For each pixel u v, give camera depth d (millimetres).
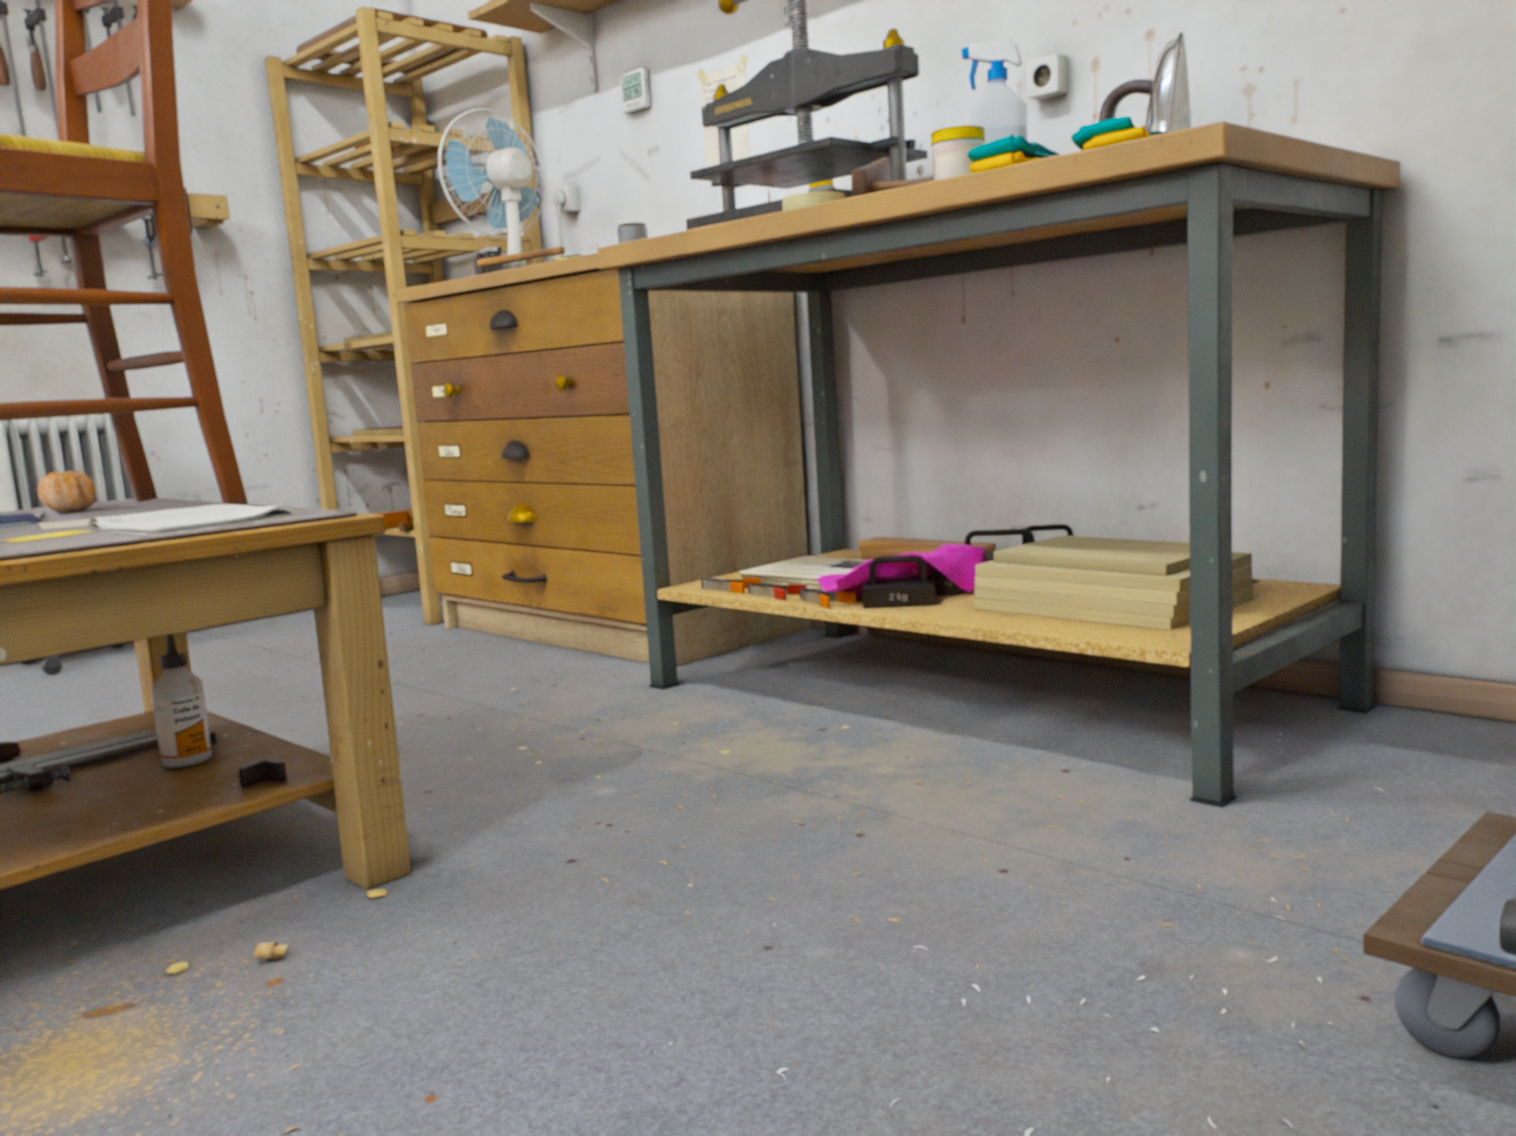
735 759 1888
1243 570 1864
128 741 1689
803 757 1877
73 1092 1080
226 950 1337
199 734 1593
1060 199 1606
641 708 2224
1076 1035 1061
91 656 3052
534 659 2694
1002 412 2404
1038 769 1757
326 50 3234
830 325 2633
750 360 2639
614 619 2604
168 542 1277
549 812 1703
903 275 2444
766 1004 1144
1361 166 1717
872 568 2019
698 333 2526
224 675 2733
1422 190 1832
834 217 1835
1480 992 968
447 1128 985
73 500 1667
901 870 1430
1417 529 1906
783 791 1728
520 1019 1146
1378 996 1100
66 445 2935
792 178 2337
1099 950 1210
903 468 2601
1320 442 1987
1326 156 1626
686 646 2557
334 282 3541
